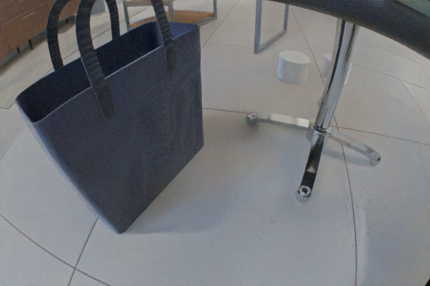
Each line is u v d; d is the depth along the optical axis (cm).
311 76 93.7
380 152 60.0
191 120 53.9
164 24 33.9
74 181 30.2
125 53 46.1
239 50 113.0
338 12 22.9
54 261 37.8
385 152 59.9
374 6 18.5
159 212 49.5
